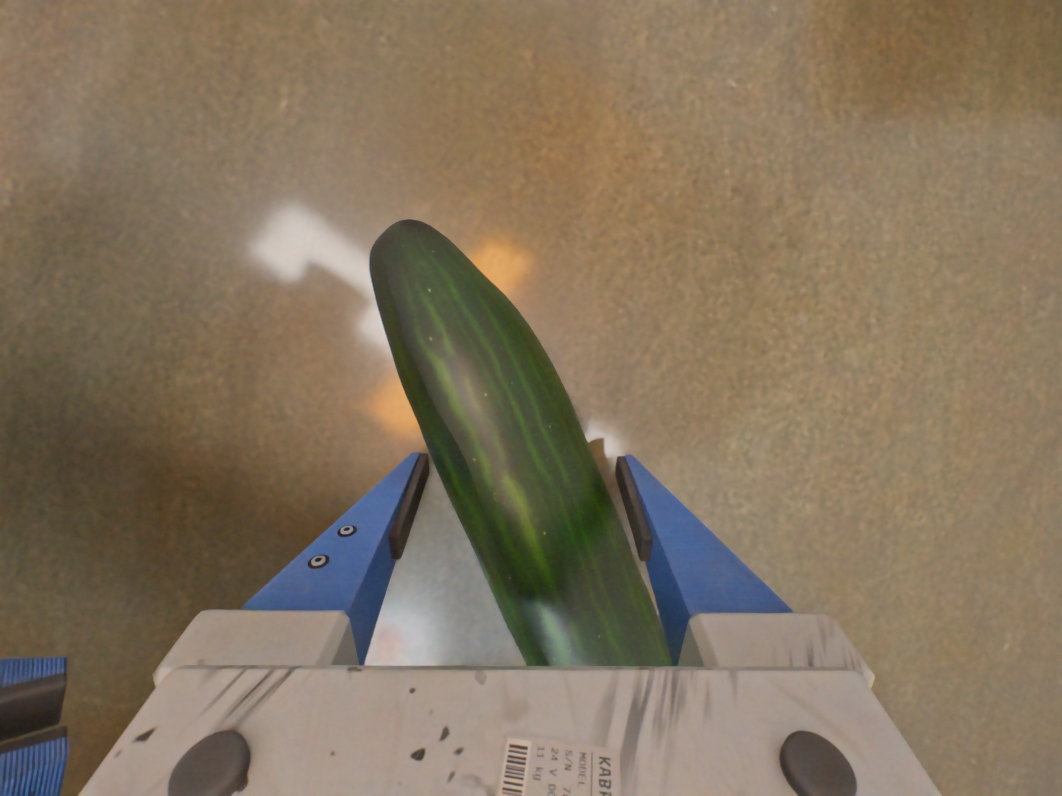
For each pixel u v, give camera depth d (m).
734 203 0.142
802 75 0.142
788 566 0.148
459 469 0.103
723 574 0.084
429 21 0.133
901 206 0.146
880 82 0.144
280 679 0.050
